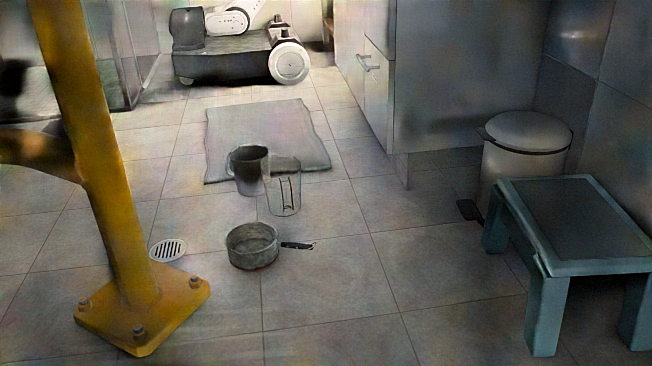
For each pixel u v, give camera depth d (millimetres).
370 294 1129
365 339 1015
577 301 1077
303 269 1215
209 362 979
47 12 745
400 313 1075
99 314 1059
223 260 1258
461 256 1231
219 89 2396
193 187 1585
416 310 1080
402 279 1168
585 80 1187
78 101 824
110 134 888
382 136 1464
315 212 1431
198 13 2371
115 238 970
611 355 945
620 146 1090
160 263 1203
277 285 1169
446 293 1120
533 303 935
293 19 3025
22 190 1617
